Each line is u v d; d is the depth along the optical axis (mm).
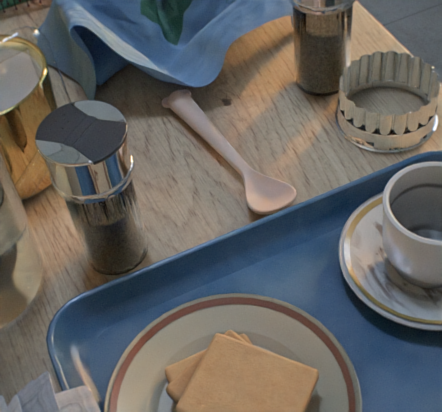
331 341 446
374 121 546
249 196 533
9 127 499
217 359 426
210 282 500
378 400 439
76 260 525
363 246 494
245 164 548
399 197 475
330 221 520
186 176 566
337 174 554
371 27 656
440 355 453
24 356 481
